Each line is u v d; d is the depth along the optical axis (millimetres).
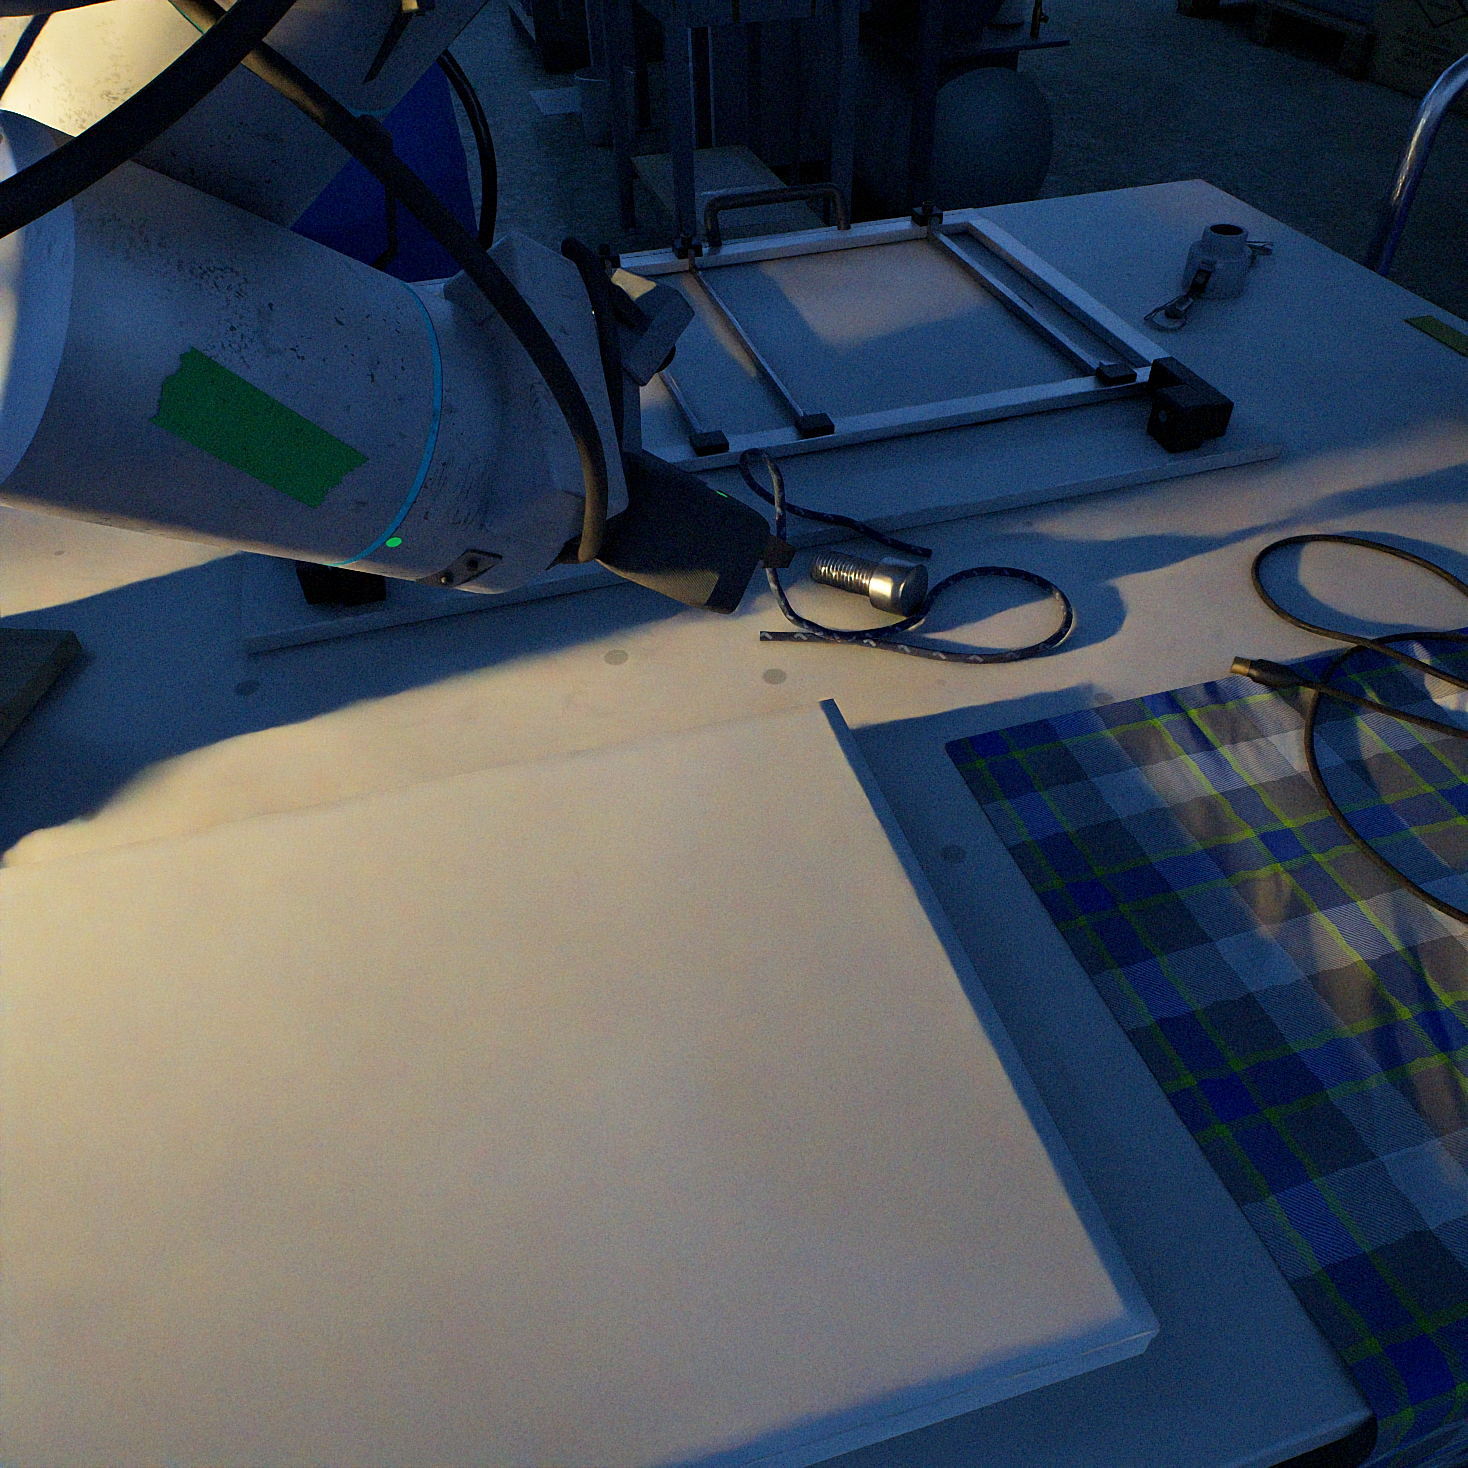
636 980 438
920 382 822
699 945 450
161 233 286
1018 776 546
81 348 271
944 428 772
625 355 434
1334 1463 1009
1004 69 2579
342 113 267
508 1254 363
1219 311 928
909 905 462
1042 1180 377
